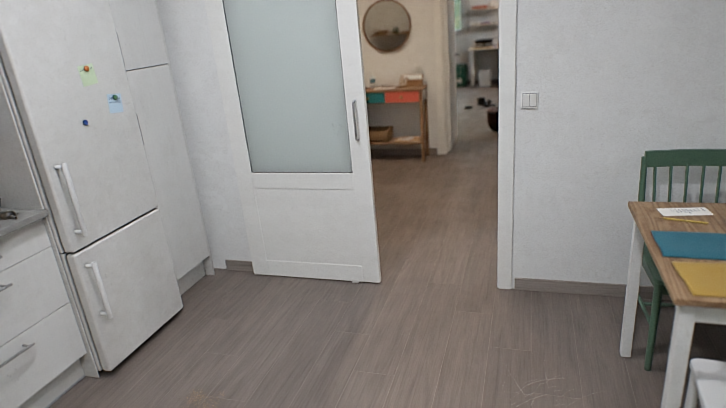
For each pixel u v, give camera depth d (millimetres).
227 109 3056
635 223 2136
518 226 2873
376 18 5565
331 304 3022
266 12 2782
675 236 1813
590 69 2483
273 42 2832
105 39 2434
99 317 2444
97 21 2386
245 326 2877
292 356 2584
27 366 2201
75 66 2277
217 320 2961
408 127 5920
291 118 2969
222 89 3017
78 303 2406
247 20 2828
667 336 2486
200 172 3348
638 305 2751
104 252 2463
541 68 2543
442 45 5485
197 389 2408
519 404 2148
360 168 2952
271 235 3305
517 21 2496
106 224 2470
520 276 2979
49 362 2303
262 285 3312
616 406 2092
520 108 2640
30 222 2153
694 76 2372
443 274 3249
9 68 2014
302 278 3356
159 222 2827
